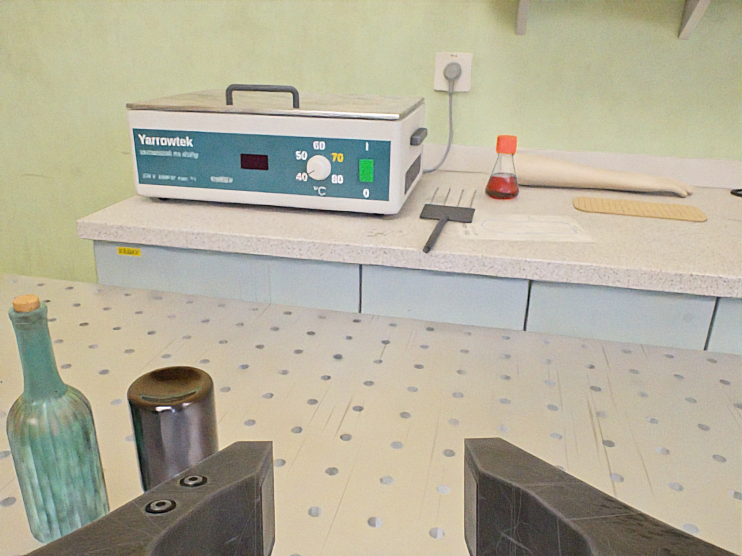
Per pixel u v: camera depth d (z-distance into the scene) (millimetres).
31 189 1722
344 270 971
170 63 1505
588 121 1352
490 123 1398
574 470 565
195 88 1514
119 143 1612
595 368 742
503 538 122
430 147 1424
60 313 860
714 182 1322
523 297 924
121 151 1619
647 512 515
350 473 556
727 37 1239
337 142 999
